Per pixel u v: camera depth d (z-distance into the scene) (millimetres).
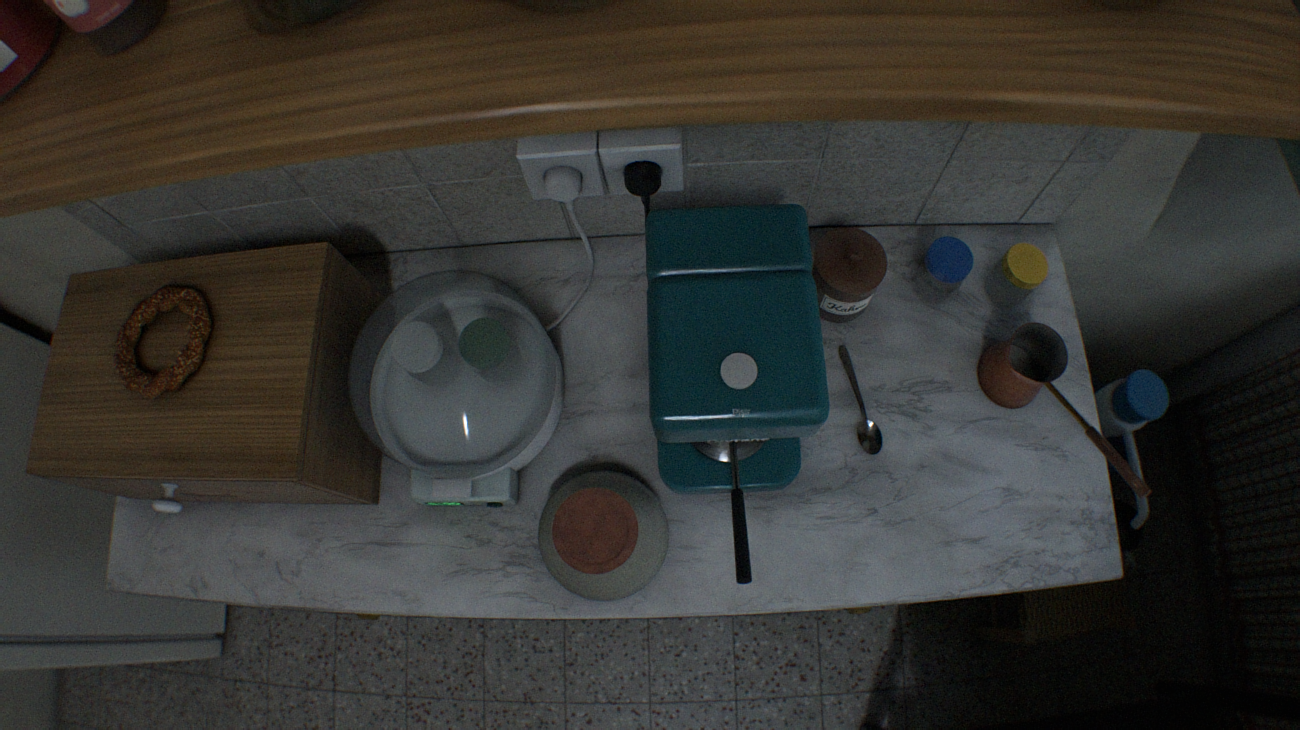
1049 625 1254
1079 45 304
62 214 741
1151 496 1572
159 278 702
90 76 344
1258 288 1074
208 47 339
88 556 1141
